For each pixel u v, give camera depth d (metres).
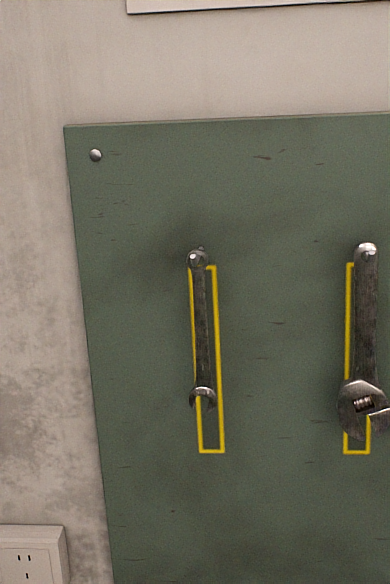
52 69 0.719
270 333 0.774
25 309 0.811
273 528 0.858
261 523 0.857
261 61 0.698
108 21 0.699
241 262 0.750
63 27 0.705
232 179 0.722
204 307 0.725
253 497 0.846
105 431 0.834
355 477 0.824
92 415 0.850
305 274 0.748
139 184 0.732
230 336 0.779
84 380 0.835
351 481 0.826
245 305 0.766
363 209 0.719
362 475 0.822
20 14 0.705
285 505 0.845
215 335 0.780
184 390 0.807
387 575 0.865
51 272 0.793
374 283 0.699
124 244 0.755
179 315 0.777
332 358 0.777
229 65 0.702
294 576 0.879
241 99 0.712
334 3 0.675
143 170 0.727
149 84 0.716
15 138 0.746
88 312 0.785
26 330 0.820
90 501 0.891
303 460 0.823
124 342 0.794
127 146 0.720
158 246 0.753
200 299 0.722
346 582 0.874
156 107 0.722
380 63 0.689
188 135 0.711
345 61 0.691
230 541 0.870
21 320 0.816
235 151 0.712
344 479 0.826
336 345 0.771
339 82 0.698
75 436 0.861
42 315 0.812
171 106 0.721
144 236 0.750
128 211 0.743
